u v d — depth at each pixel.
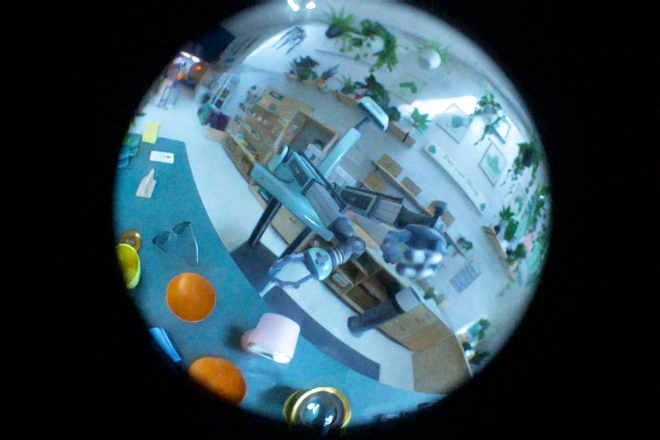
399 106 1.600
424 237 0.189
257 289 0.829
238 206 1.684
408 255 0.122
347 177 0.820
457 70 1.051
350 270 1.784
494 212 1.253
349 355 0.951
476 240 1.404
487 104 0.433
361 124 0.626
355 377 0.236
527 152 0.327
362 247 0.364
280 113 2.250
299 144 2.196
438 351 0.994
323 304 1.406
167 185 0.288
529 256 0.827
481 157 1.259
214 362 0.096
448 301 1.588
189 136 1.722
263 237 1.624
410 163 1.673
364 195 0.485
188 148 1.523
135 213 0.134
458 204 1.489
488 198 1.284
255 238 1.051
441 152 1.469
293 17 1.631
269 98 2.319
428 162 1.585
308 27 1.785
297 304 1.190
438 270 1.651
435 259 0.122
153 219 0.191
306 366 0.219
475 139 1.253
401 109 1.598
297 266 1.655
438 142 1.492
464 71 0.990
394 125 1.481
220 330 0.175
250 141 2.572
